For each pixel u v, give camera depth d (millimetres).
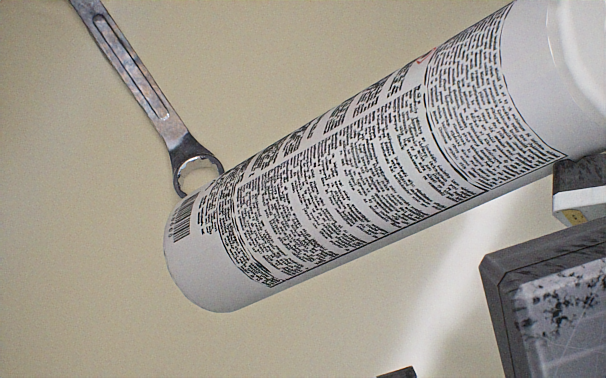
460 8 943
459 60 406
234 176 512
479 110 398
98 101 930
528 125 388
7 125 927
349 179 449
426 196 432
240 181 504
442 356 886
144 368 886
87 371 886
